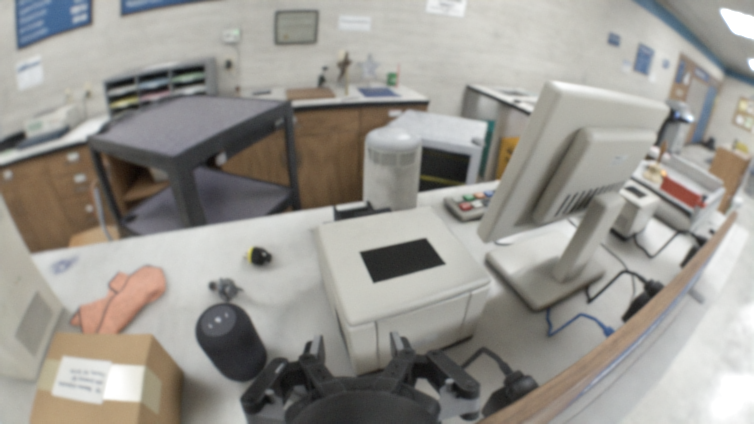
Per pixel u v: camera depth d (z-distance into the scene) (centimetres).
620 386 38.2
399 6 204.6
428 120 166.6
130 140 61.0
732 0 220.7
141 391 17.8
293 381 16.3
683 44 432.6
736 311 165.1
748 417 88.2
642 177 99.8
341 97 175.4
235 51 163.2
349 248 39.0
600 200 46.3
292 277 50.9
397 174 61.8
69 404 10.7
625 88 394.8
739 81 606.9
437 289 35.1
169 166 56.6
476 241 68.6
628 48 356.0
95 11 88.4
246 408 11.2
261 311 42.8
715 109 697.3
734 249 77.4
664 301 29.3
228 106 94.4
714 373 120.2
